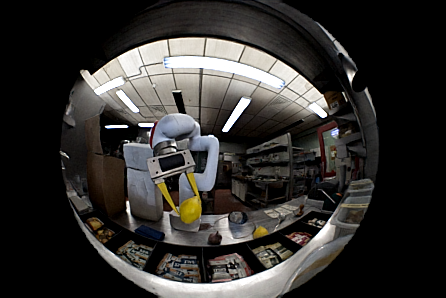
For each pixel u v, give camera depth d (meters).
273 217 0.433
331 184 0.319
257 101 2.314
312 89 1.311
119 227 0.126
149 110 2.684
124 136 4.764
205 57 1.145
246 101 2.276
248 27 0.211
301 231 0.207
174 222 0.333
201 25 0.212
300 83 1.322
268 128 3.960
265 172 2.990
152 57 0.928
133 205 0.314
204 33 0.271
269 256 0.136
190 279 0.064
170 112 2.966
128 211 0.310
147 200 0.344
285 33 0.168
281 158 2.331
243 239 0.281
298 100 1.870
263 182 1.916
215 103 2.559
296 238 0.166
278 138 2.502
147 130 4.172
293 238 0.174
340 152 0.270
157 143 0.243
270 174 2.720
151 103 2.328
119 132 4.505
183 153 0.285
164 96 2.126
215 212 2.192
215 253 0.180
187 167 0.277
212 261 0.140
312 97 1.550
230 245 0.195
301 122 2.817
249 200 2.629
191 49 0.974
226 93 2.129
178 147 4.352
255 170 3.640
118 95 1.522
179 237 0.267
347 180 0.449
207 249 0.181
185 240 0.256
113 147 4.387
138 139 2.624
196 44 0.888
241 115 3.133
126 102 1.873
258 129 4.179
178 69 1.368
